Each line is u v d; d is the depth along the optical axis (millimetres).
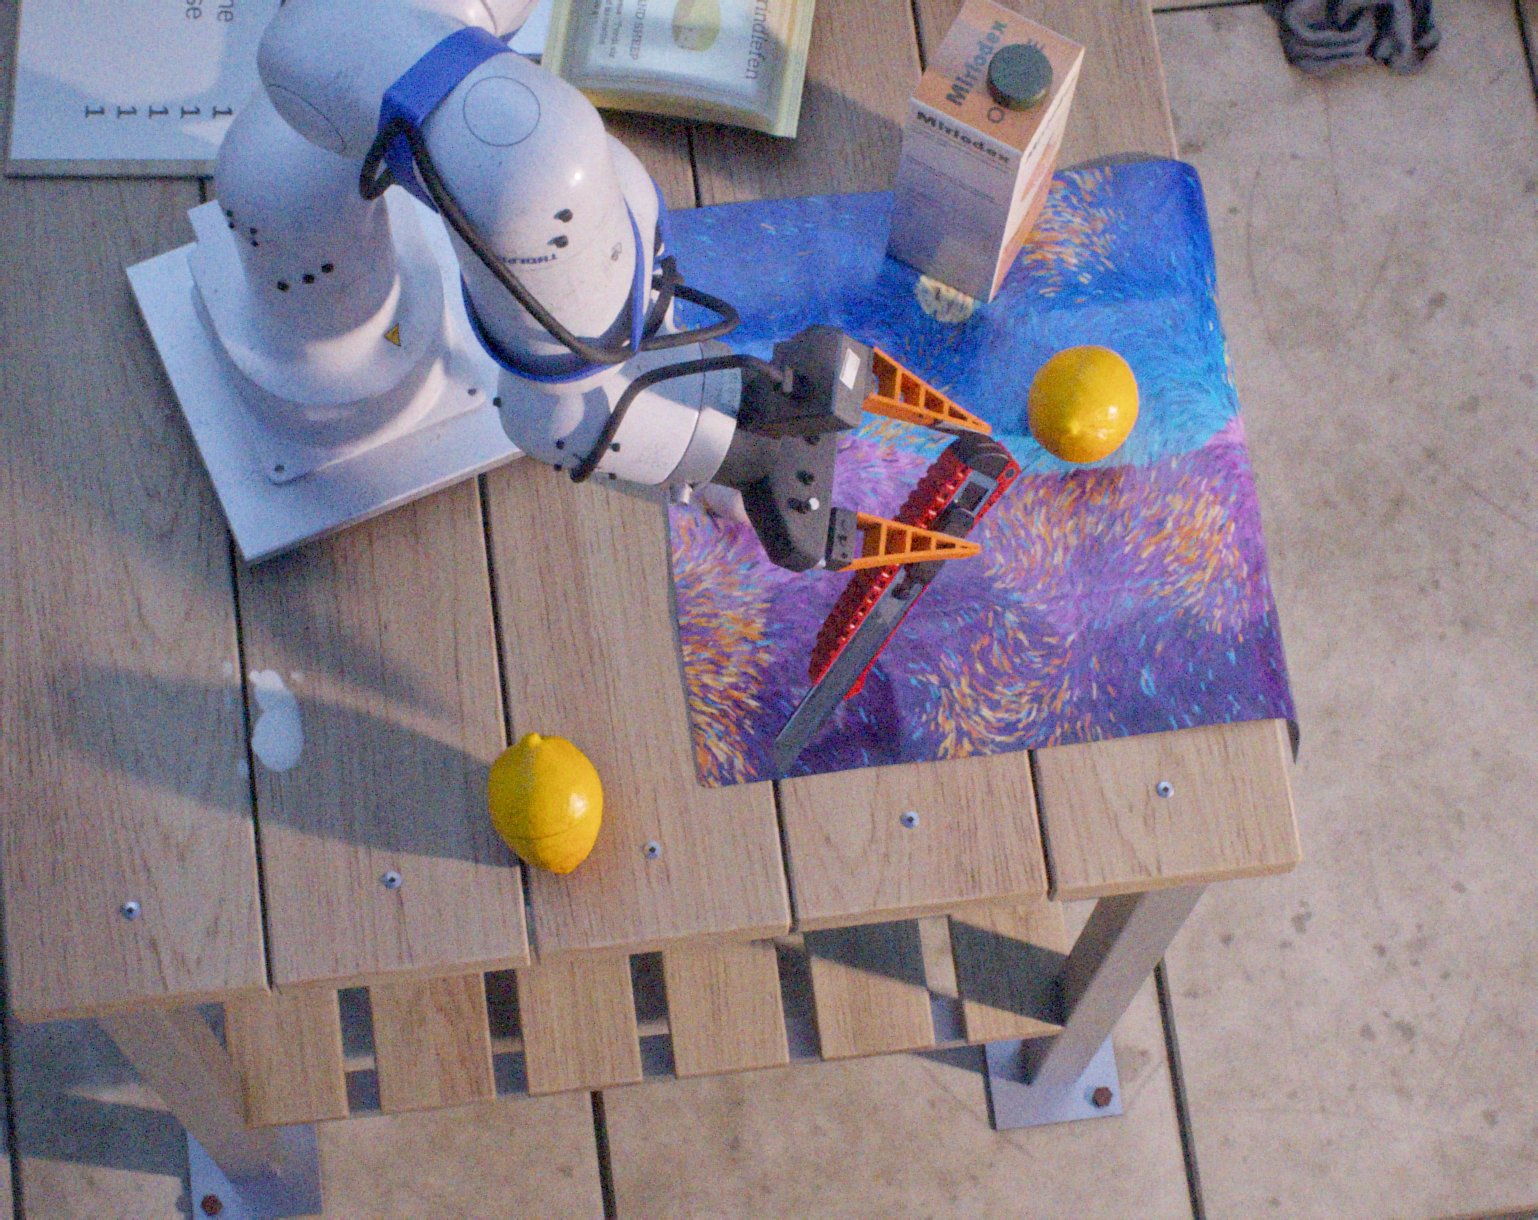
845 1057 2455
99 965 1847
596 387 1612
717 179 1994
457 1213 2655
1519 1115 2700
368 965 1851
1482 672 2809
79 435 1937
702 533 1928
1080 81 2019
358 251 1734
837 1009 2458
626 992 2458
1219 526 1933
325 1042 2441
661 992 2712
